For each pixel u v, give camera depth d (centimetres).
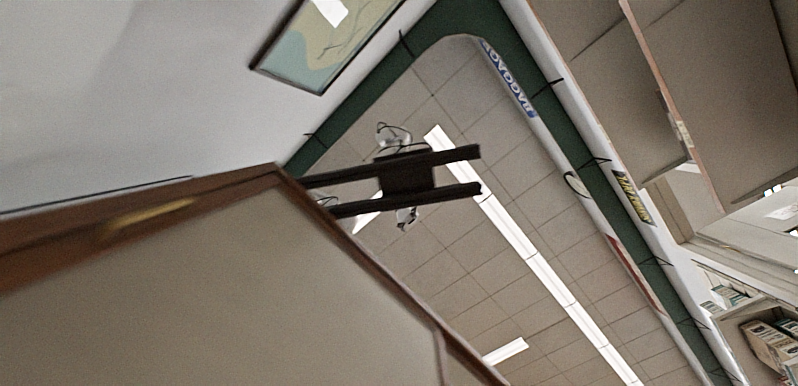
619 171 182.2
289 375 30.2
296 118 148.6
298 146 198.2
